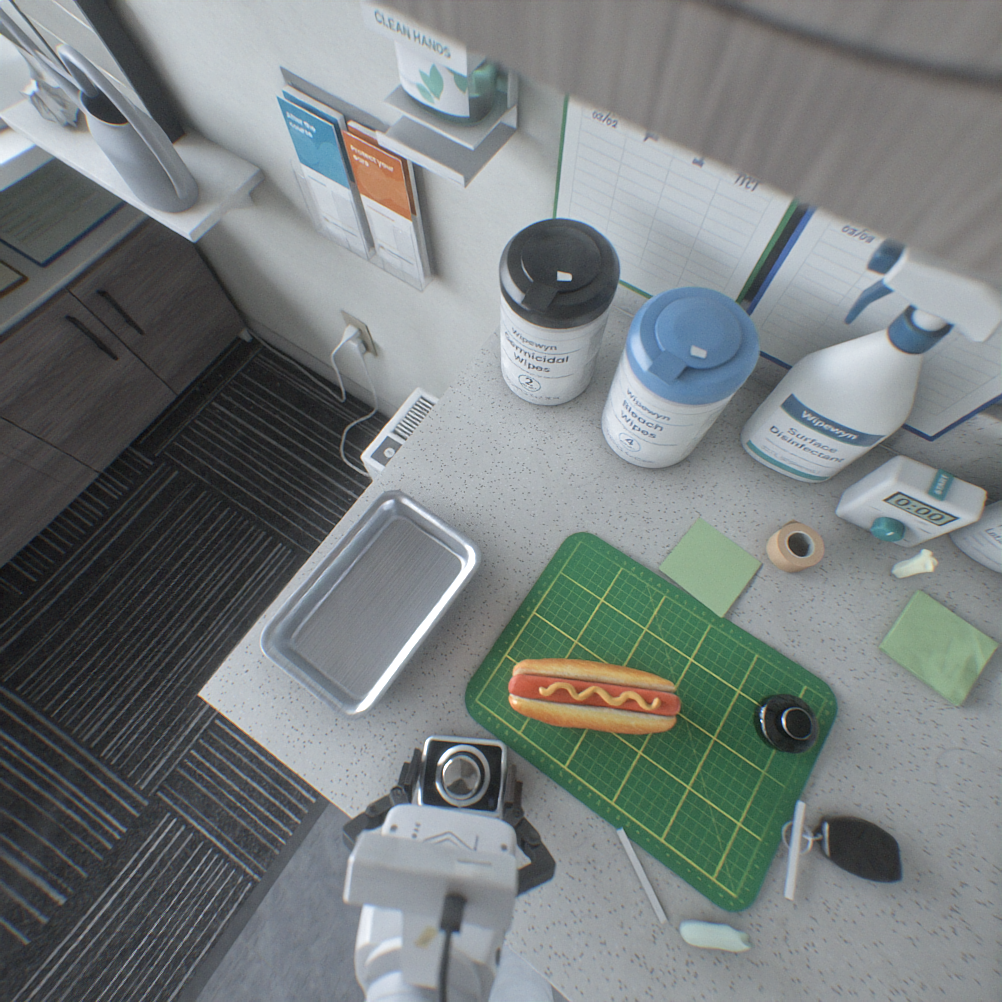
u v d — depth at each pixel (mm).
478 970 369
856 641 582
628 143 533
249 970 1239
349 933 1256
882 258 410
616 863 515
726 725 552
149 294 1393
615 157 552
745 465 649
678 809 527
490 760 527
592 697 516
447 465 648
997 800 537
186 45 849
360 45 657
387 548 612
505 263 535
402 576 602
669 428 554
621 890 508
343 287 1177
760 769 539
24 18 985
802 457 599
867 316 535
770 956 495
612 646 576
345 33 656
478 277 877
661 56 160
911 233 160
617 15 158
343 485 1618
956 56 131
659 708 511
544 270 524
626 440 610
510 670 568
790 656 577
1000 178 143
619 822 523
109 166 987
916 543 596
